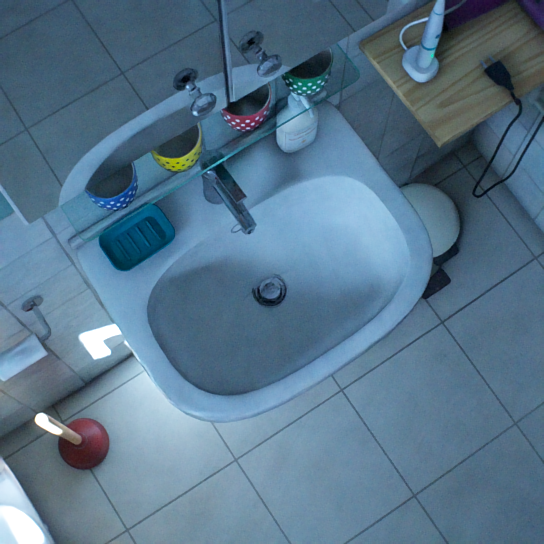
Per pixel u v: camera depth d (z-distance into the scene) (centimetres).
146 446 225.7
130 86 94.2
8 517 177.4
